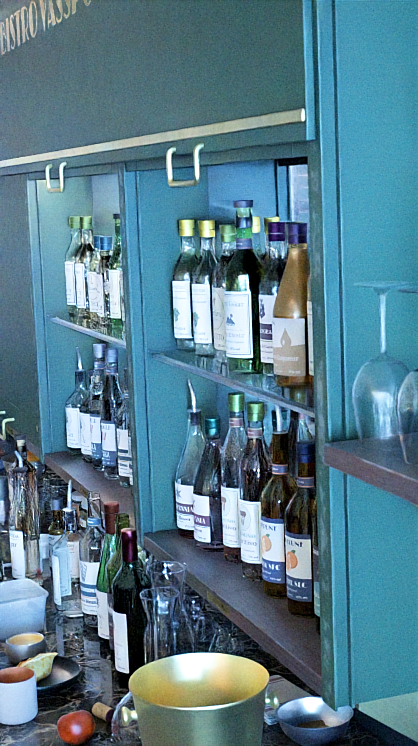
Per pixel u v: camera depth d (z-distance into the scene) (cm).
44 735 215.5
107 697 230.8
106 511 253.4
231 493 237.0
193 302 243.8
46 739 213.9
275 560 217.0
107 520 253.7
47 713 224.7
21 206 351.6
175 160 223.9
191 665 195.1
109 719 219.7
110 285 298.1
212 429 246.8
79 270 327.1
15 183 354.6
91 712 224.4
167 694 193.7
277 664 243.6
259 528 226.6
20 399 376.3
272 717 216.2
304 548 205.9
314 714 214.4
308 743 204.8
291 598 208.8
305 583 206.7
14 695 218.6
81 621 272.5
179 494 257.7
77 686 236.6
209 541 247.3
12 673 226.1
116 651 234.5
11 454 417.9
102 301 306.7
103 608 254.3
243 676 192.5
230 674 194.0
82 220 326.5
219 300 231.2
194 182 204.5
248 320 217.3
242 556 229.7
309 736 203.5
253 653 249.8
